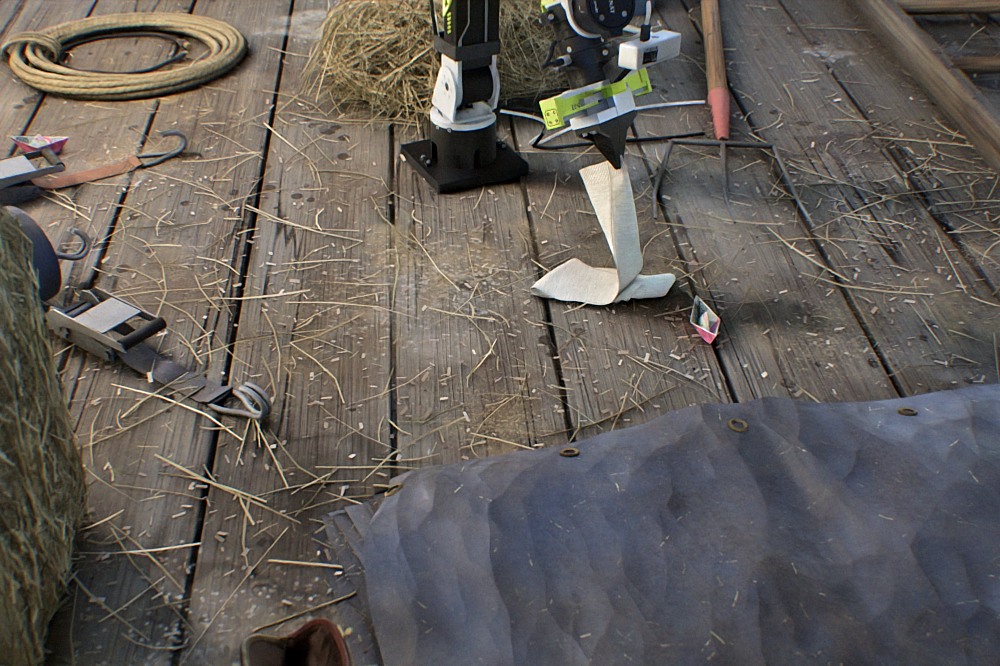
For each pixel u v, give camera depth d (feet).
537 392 4.661
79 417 4.514
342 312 5.087
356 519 3.997
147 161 6.192
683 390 4.676
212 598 3.791
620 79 4.831
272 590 3.820
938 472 3.867
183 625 3.783
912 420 4.145
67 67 7.099
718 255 5.495
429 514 3.724
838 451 3.977
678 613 3.422
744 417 4.151
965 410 4.192
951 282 5.311
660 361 4.828
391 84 6.519
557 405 4.597
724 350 4.898
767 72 7.167
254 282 5.271
